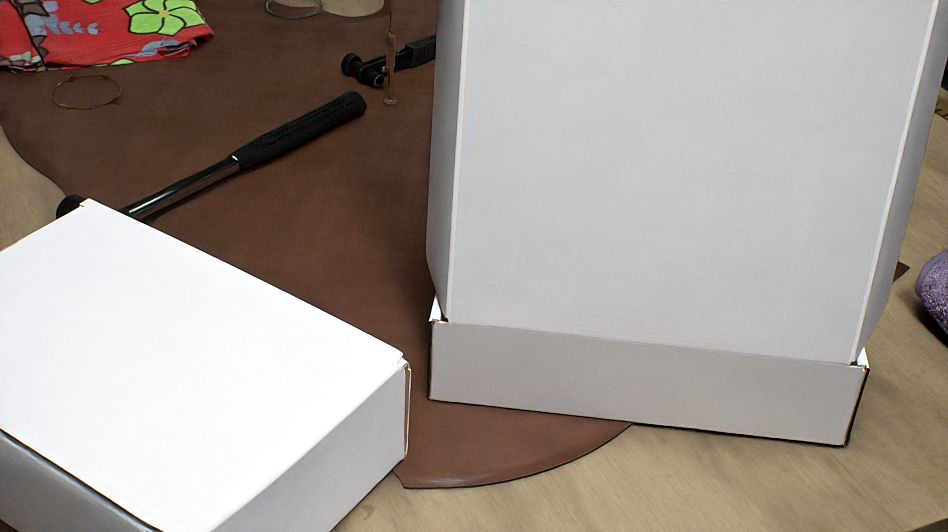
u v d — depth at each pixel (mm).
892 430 737
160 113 1011
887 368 785
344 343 655
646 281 673
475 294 688
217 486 568
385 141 990
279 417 608
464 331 700
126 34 1109
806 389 696
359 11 1204
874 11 598
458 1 627
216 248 856
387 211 905
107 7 1135
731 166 640
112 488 561
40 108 1008
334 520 646
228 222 883
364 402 627
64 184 915
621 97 630
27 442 582
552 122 639
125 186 916
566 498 678
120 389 615
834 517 676
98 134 978
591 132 640
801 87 618
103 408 603
